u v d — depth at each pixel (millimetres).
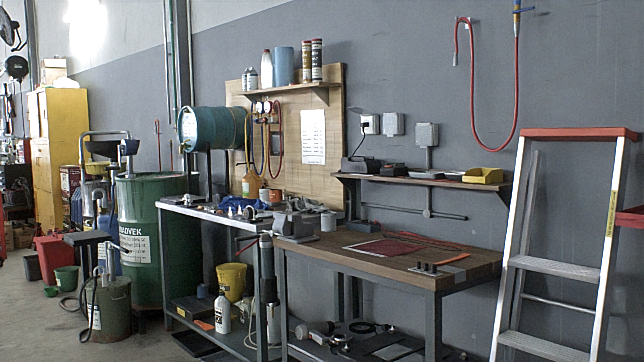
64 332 3516
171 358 3081
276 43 3246
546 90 1953
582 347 1925
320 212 2826
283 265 2446
